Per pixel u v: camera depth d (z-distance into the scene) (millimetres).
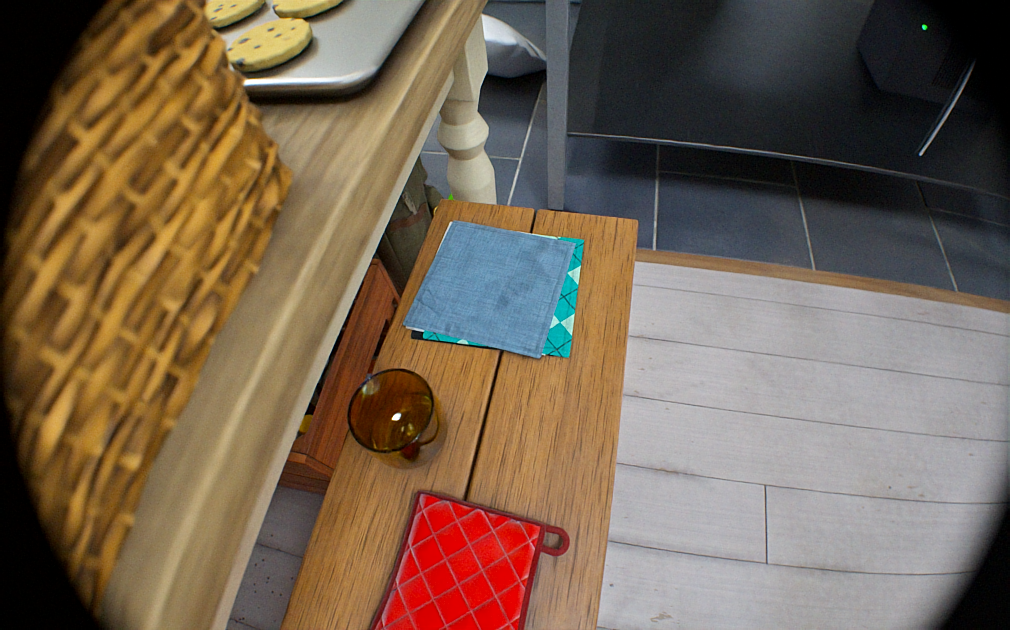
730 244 1131
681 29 1266
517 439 454
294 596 387
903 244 1104
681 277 1087
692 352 983
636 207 1214
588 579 385
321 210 215
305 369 204
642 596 749
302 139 246
